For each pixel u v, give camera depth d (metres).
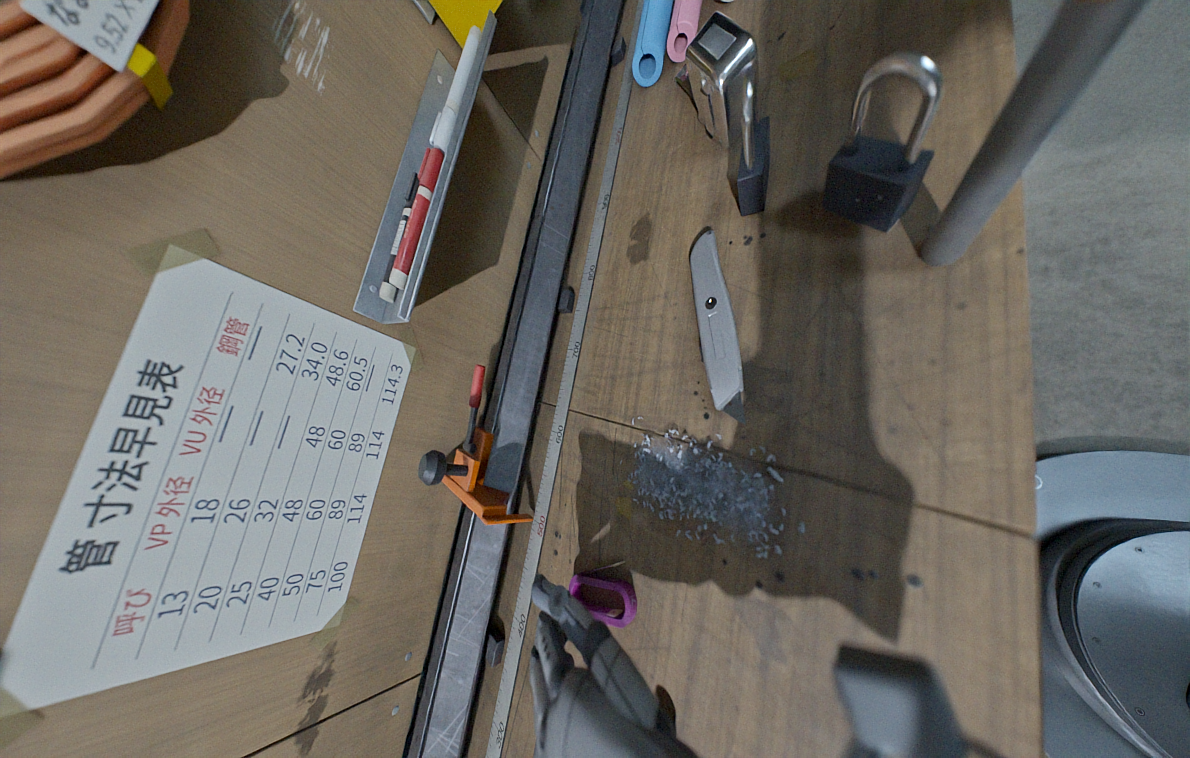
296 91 0.272
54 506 0.191
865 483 0.179
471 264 0.435
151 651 0.227
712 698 0.204
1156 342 0.518
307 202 0.284
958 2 0.202
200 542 0.244
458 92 0.307
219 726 0.260
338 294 0.310
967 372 0.162
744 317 0.251
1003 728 0.130
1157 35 0.589
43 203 0.182
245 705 0.273
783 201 0.252
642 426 0.292
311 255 0.290
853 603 0.171
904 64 0.139
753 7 0.322
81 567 0.200
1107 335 0.554
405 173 0.350
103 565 0.207
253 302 0.260
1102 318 0.562
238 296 0.252
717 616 0.214
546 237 0.449
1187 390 0.490
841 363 0.200
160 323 0.221
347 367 0.320
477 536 0.385
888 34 0.227
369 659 0.359
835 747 0.162
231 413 0.253
